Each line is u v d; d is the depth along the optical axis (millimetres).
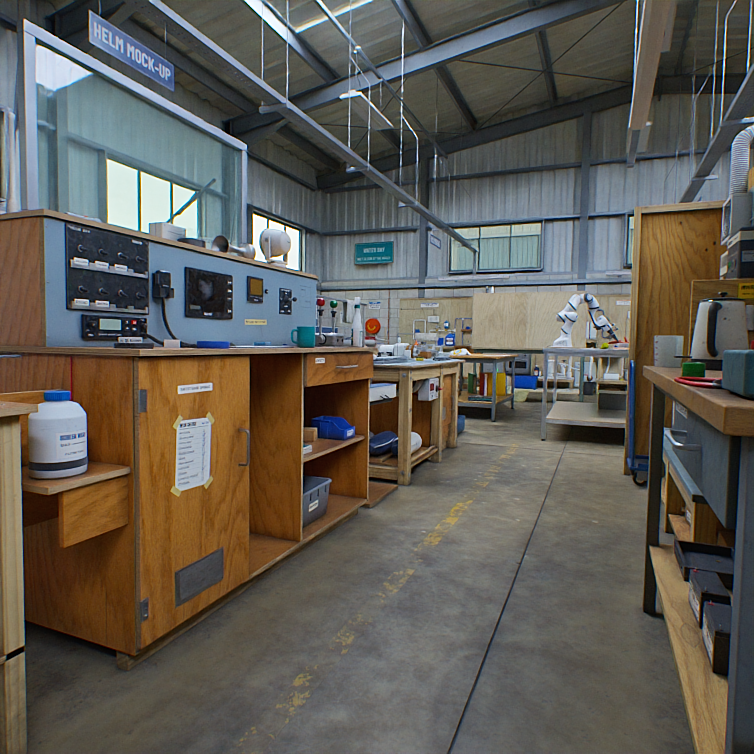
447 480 3703
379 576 2167
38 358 1580
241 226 2756
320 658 1599
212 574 1730
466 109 10929
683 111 10173
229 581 1820
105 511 1397
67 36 6693
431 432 4248
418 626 1789
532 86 10364
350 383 2942
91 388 1499
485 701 1419
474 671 1548
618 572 2241
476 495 3346
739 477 681
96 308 1705
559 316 5949
